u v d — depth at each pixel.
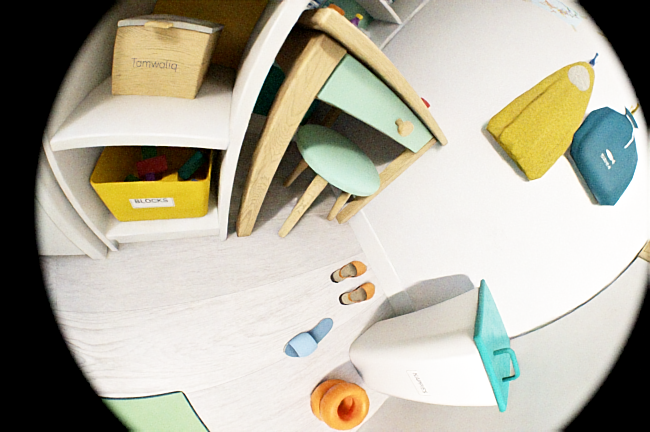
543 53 0.144
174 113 0.130
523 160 0.261
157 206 0.194
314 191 0.387
